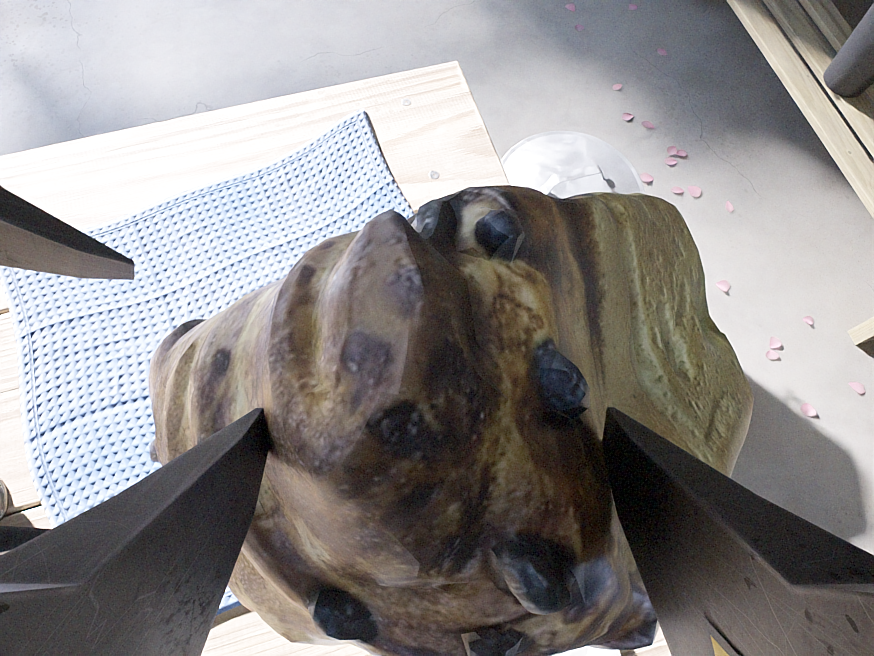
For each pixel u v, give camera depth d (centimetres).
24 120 158.6
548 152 120.7
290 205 45.5
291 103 49.5
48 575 7.1
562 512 10.6
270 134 48.2
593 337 14.3
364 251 10.6
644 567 10.6
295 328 11.9
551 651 11.7
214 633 34.5
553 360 10.8
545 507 10.6
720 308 144.2
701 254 149.7
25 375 39.7
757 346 140.7
